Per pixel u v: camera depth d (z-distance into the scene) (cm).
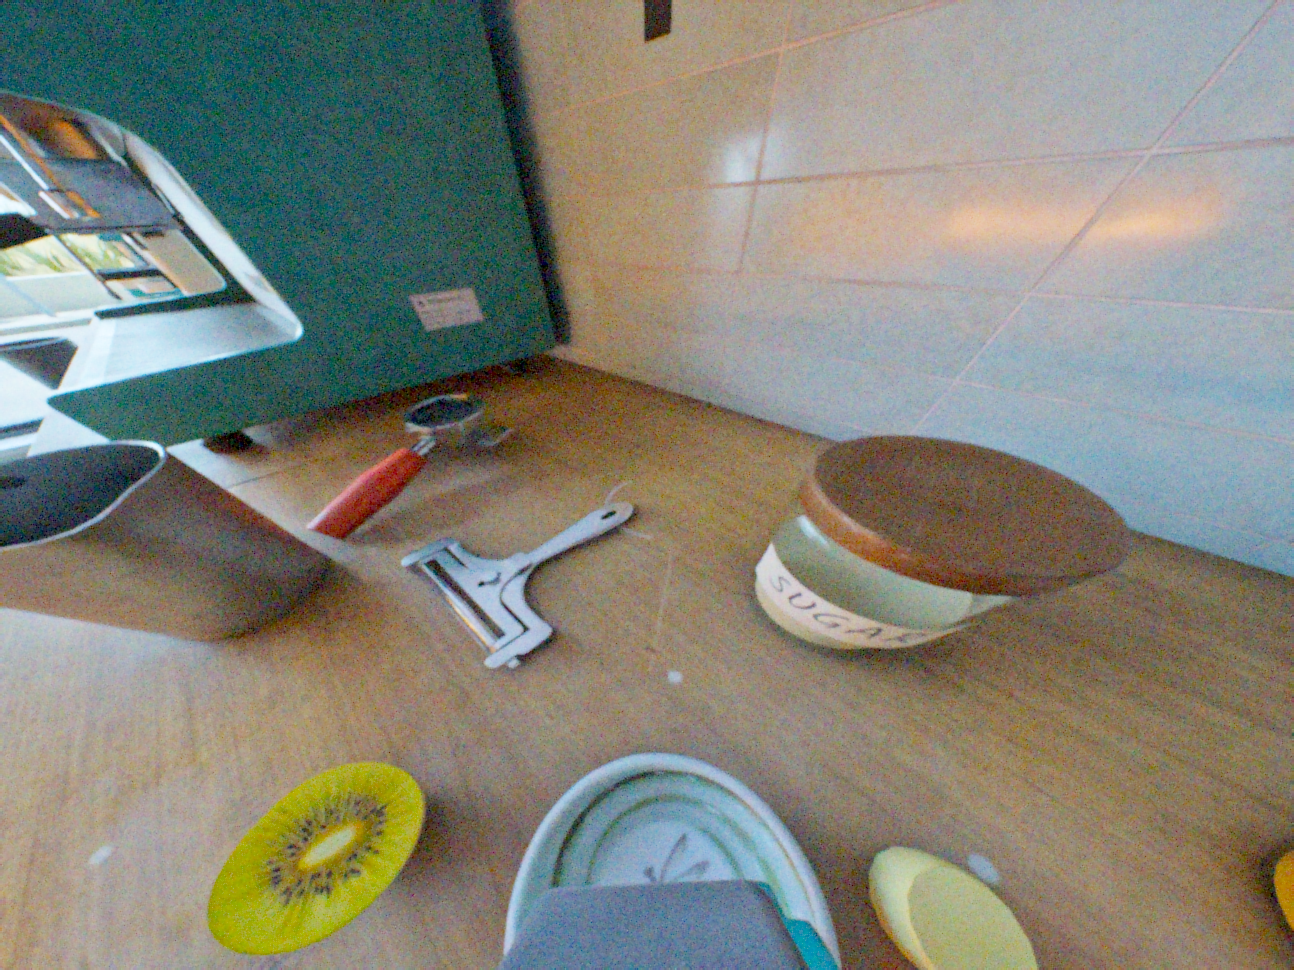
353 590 22.9
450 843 13.5
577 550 24.8
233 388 32.2
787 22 19.9
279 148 25.6
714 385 40.4
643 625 20.2
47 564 13.1
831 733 15.8
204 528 16.8
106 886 12.9
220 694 18.1
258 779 15.2
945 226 21.0
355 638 20.2
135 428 30.0
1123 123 15.6
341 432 40.1
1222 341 17.5
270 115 24.6
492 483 31.4
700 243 31.0
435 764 15.4
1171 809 13.5
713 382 40.2
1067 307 20.0
